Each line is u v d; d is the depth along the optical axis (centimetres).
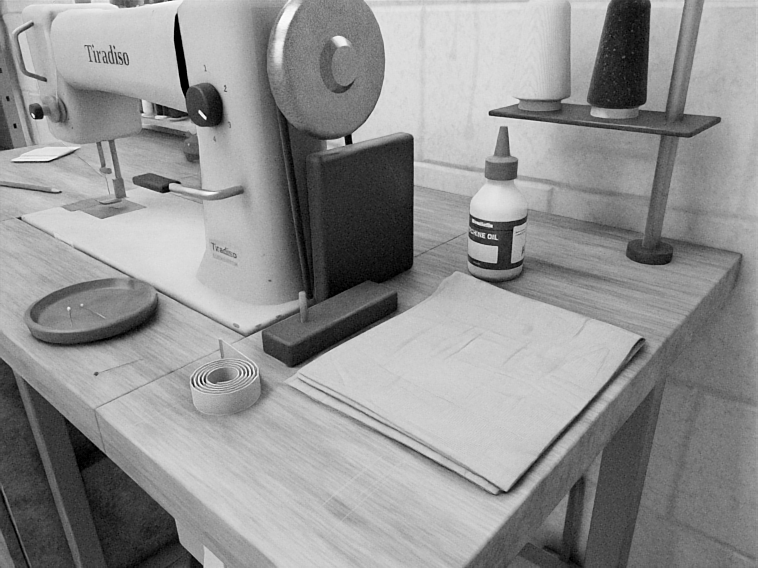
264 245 51.4
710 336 67.1
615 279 56.6
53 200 84.2
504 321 48.1
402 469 34.1
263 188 49.5
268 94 46.8
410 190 55.9
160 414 39.2
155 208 78.8
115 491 110.4
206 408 38.9
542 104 61.7
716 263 59.5
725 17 56.6
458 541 29.4
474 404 38.5
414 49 80.8
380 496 32.2
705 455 72.0
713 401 69.2
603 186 69.6
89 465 100.9
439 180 85.1
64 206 80.3
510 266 55.7
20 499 97.3
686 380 70.5
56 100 67.8
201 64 47.7
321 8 41.8
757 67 56.2
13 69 175.0
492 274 56.0
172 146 115.8
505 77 73.3
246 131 47.6
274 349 44.5
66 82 67.3
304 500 32.1
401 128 86.6
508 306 49.4
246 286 52.9
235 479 33.6
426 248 64.8
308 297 53.3
